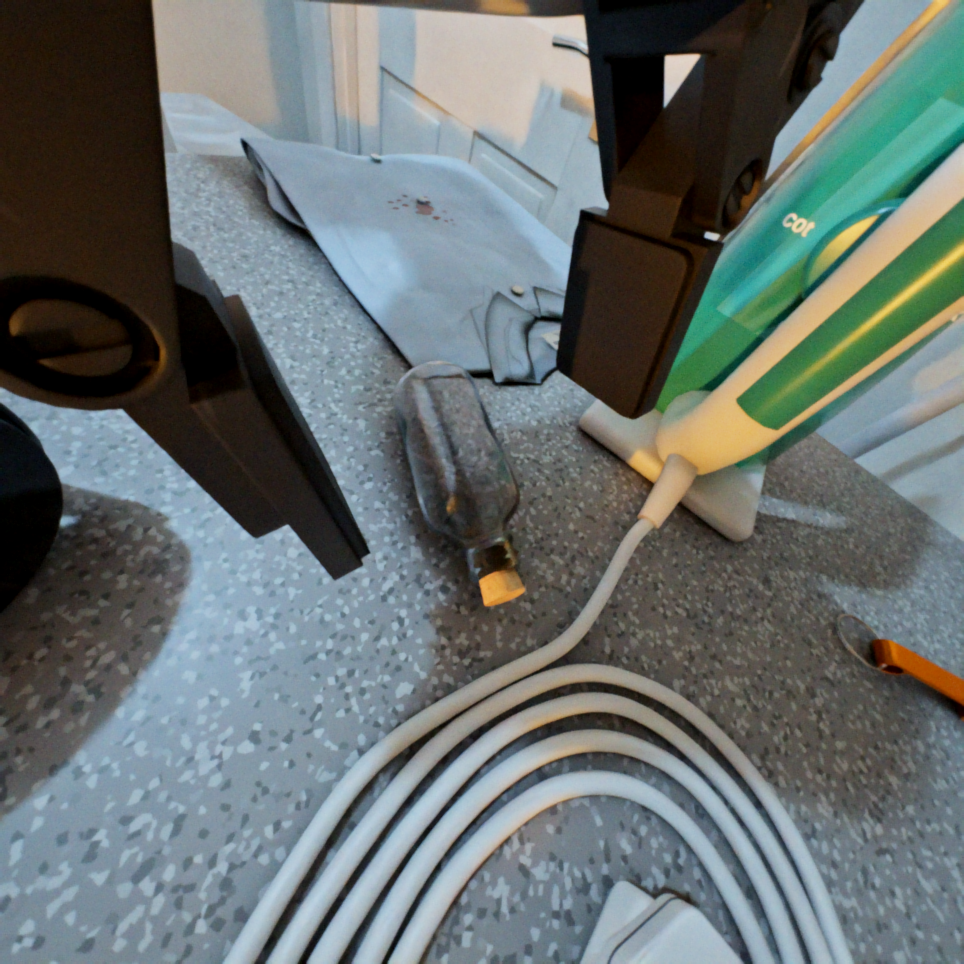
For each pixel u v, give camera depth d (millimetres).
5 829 79
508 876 98
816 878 113
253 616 114
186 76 865
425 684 117
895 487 411
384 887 90
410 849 95
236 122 600
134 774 89
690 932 82
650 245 66
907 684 175
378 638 121
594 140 641
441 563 142
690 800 120
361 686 112
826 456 279
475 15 683
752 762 133
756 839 117
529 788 110
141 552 115
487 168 815
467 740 112
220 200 239
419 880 89
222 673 104
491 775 105
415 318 209
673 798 119
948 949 117
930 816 141
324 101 972
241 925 81
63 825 82
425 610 130
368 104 962
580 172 685
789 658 164
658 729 126
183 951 77
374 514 145
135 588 110
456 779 101
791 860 119
